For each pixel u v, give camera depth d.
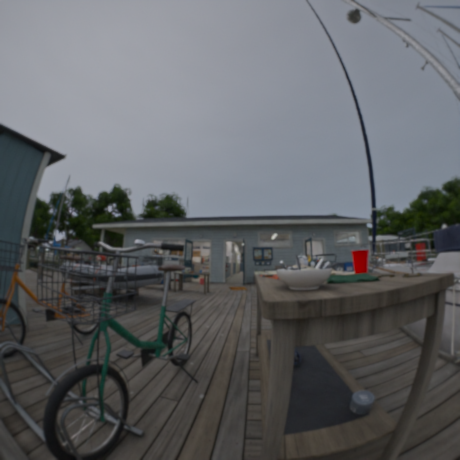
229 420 0.624
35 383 0.395
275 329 0.322
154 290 4.968
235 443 0.453
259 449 0.407
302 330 0.326
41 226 32.553
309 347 1.107
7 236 0.918
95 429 0.341
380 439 0.253
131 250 0.691
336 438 0.278
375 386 0.657
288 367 0.298
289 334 0.315
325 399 0.521
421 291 0.263
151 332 1.843
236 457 0.363
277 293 0.394
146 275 3.061
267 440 0.246
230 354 1.465
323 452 0.233
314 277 0.394
